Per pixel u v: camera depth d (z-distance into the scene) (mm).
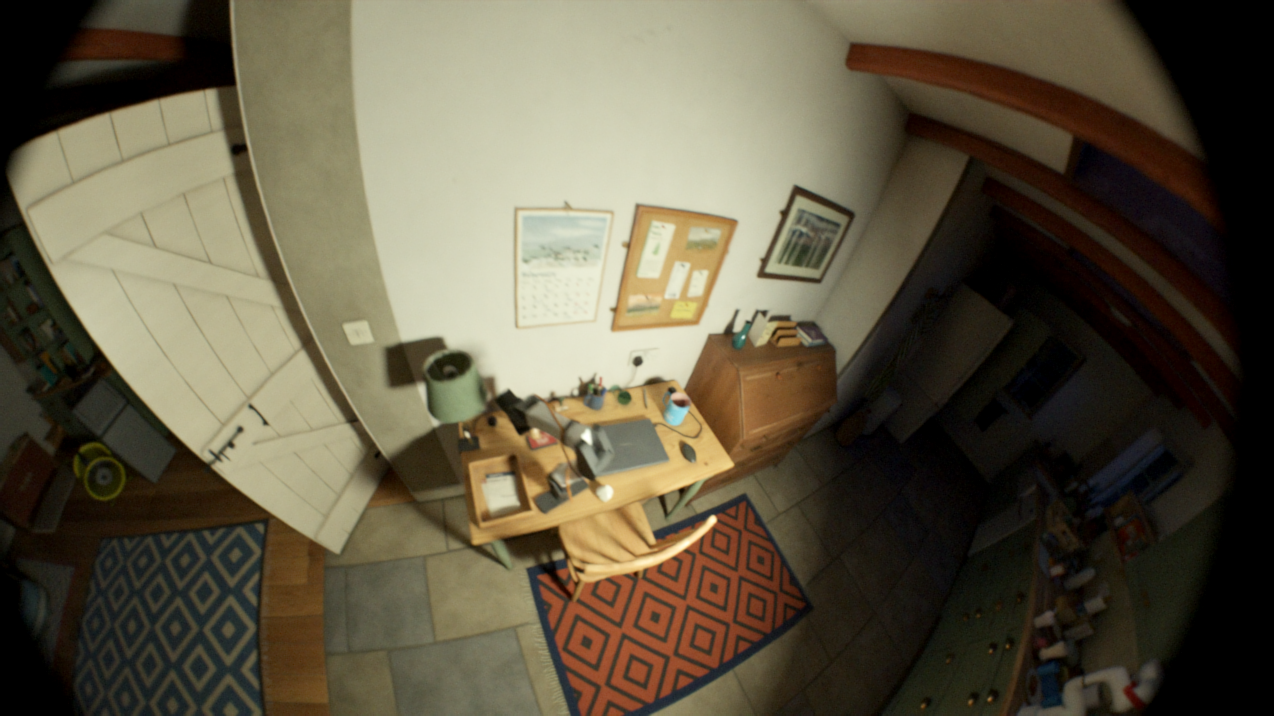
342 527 1242
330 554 1190
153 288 304
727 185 929
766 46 585
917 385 2362
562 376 1310
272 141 367
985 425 2388
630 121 691
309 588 1020
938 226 997
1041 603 521
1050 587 566
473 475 1038
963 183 826
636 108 667
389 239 678
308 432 989
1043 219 632
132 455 703
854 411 2825
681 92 660
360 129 464
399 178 587
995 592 892
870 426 2523
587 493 1079
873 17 389
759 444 1549
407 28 352
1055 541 736
